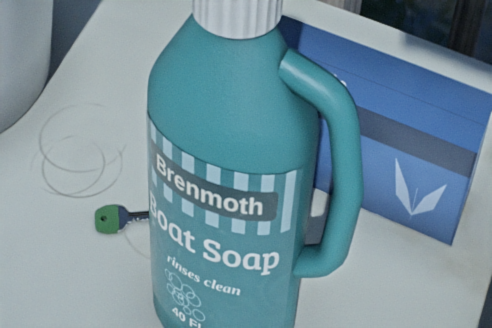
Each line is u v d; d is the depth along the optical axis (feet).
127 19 2.796
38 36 2.359
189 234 1.697
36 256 2.109
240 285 1.732
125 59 2.654
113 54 2.667
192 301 1.815
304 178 1.597
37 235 2.155
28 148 2.364
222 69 1.484
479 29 2.966
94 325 1.983
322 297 2.082
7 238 2.141
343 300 2.079
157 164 1.666
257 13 1.409
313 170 1.624
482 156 2.459
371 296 2.093
